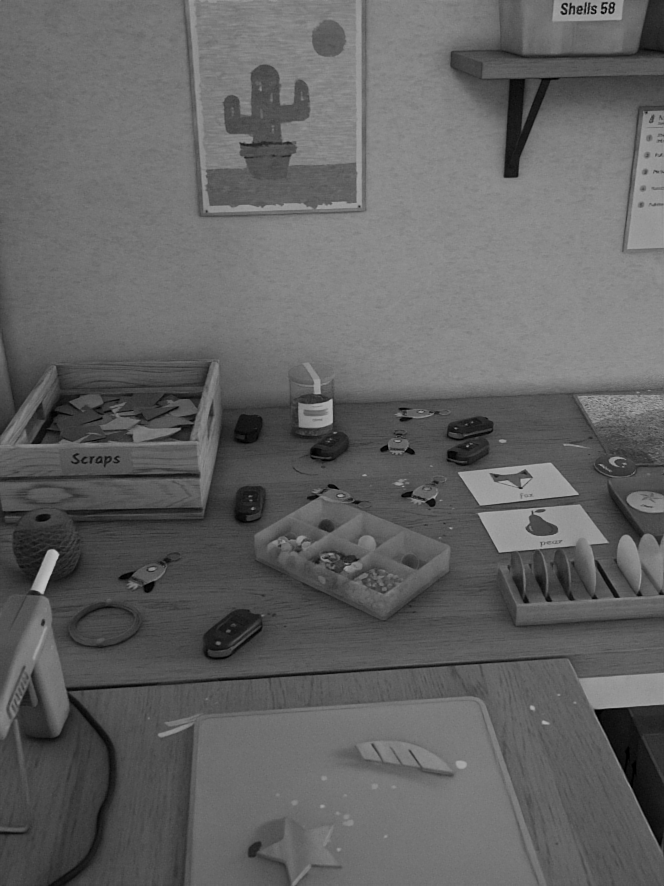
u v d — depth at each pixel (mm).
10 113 1381
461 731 901
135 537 1227
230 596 1106
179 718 925
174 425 1379
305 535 1225
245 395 1598
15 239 1458
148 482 1242
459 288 1550
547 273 1551
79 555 1190
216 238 1483
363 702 941
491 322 1579
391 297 1547
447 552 1184
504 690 954
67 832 803
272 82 1388
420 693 952
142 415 1417
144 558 1182
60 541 1118
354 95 1405
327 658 1003
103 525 1255
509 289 1557
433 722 912
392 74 1402
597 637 1028
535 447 1442
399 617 1065
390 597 1072
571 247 1536
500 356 1606
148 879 760
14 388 1559
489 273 1543
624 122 1459
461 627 1047
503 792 833
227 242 1487
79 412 1423
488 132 1448
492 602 1088
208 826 804
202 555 1186
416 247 1515
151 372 1488
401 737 895
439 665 996
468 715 920
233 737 898
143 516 1263
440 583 1124
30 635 822
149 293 1511
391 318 1562
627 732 1576
